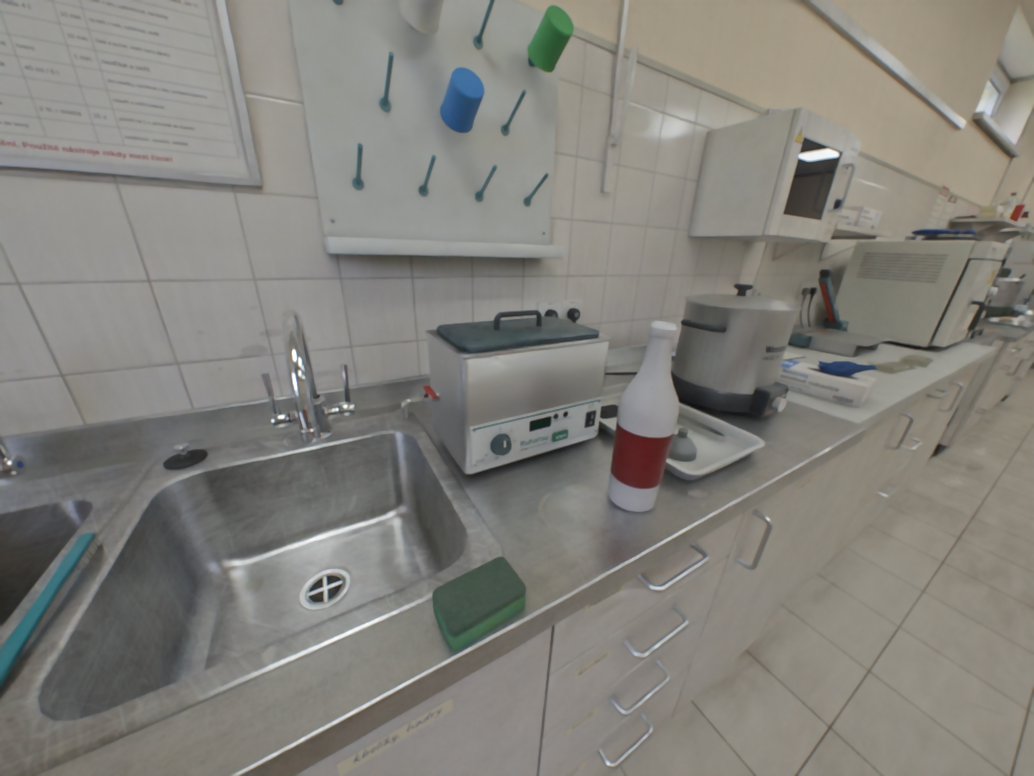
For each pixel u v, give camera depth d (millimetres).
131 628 413
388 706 304
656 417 459
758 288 1524
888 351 1530
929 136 1907
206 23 518
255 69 565
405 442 730
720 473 626
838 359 1377
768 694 1065
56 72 467
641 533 486
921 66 1615
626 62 880
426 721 382
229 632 531
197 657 495
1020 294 3202
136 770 250
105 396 606
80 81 479
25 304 526
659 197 1083
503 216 842
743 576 803
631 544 467
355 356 794
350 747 335
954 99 1914
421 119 692
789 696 1061
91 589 377
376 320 791
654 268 1176
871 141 1611
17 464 501
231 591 594
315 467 672
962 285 1433
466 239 817
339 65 604
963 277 1427
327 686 305
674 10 897
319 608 571
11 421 559
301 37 569
